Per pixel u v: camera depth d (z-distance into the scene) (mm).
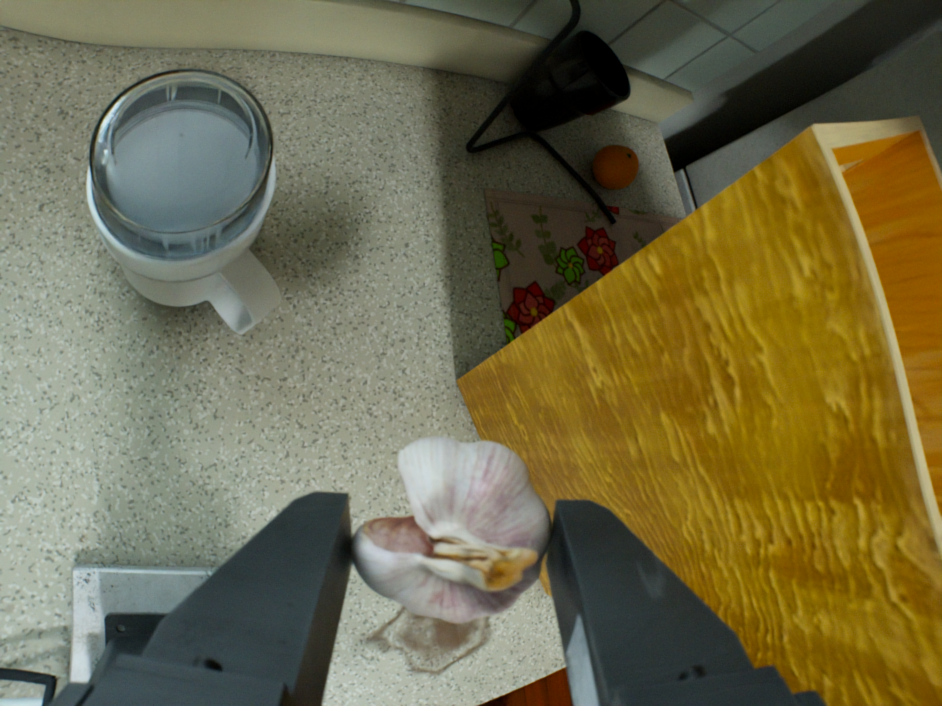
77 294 299
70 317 294
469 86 495
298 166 395
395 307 414
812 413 162
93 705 66
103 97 322
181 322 334
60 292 292
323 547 123
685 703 74
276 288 286
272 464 348
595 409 279
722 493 215
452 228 453
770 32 444
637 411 249
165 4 306
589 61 476
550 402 316
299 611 102
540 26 440
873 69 413
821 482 164
